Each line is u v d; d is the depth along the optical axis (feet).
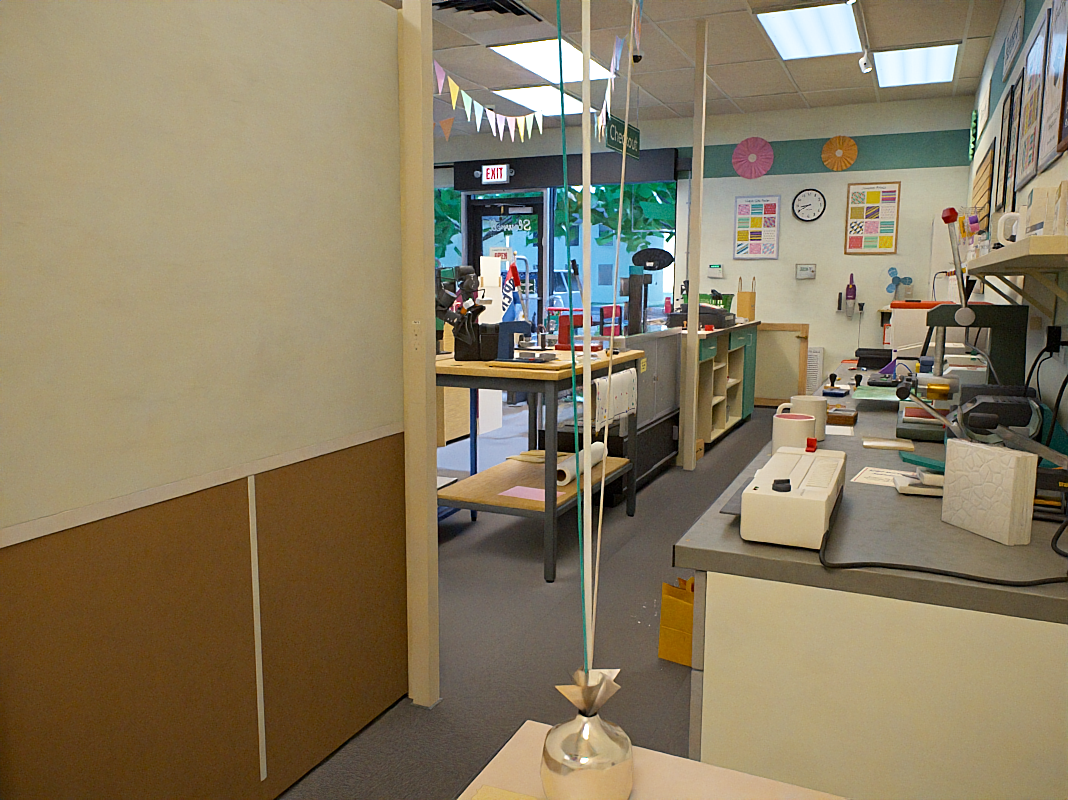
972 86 23.018
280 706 6.614
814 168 26.083
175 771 5.674
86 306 4.843
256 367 6.133
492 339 12.367
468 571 11.990
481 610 10.574
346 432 7.166
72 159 4.708
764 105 25.619
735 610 3.749
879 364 11.594
